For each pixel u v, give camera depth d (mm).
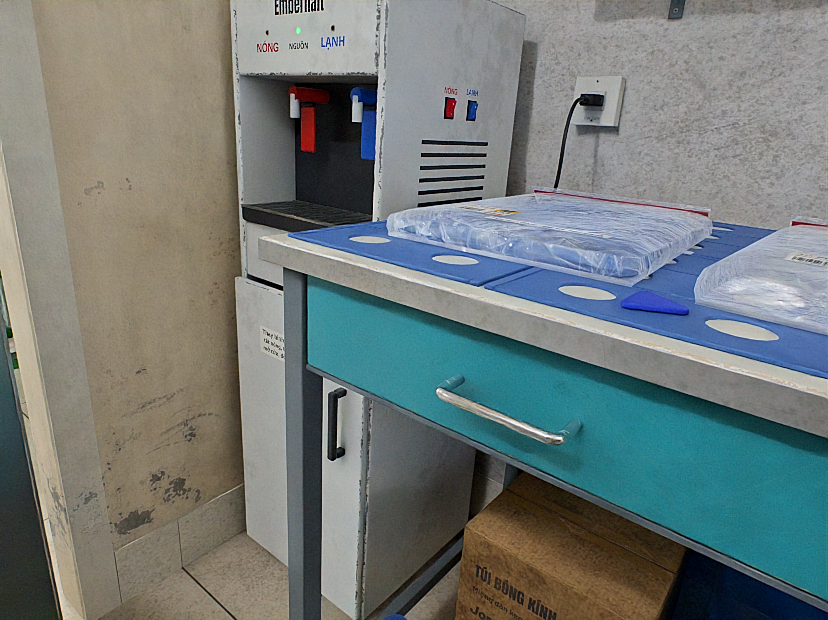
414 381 473
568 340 352
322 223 808
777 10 745
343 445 883
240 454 1147
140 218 860
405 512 1012
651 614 747
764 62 766
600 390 367
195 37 856
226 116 930
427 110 771
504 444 427
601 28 889
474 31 810
